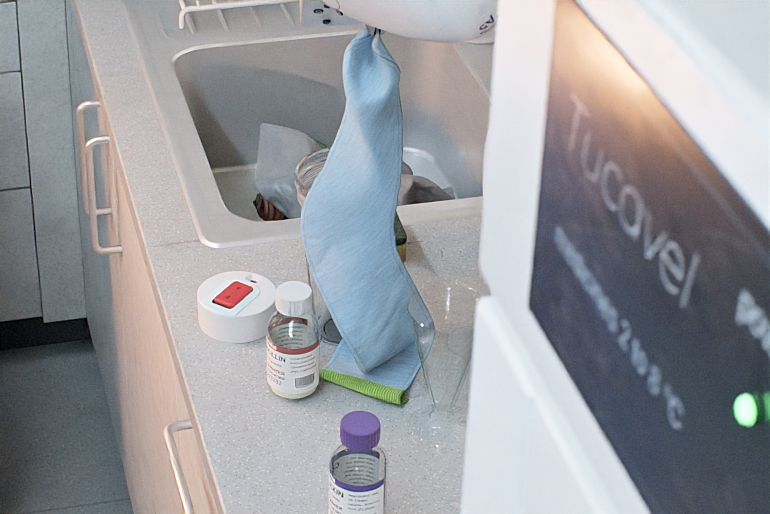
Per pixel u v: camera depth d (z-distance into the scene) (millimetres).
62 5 2800
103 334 2807
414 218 1900
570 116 454
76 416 3059
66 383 3139
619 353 441
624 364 438
